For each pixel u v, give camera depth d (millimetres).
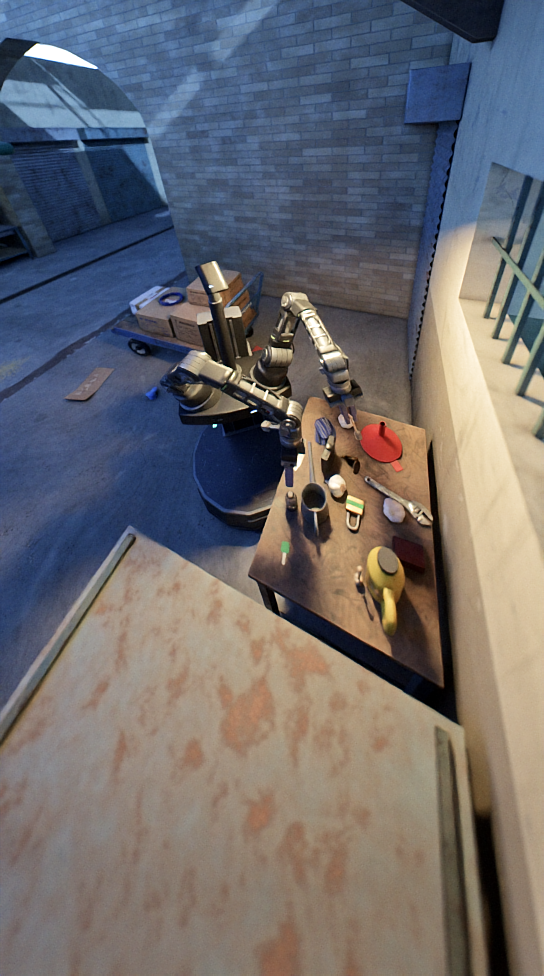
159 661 585
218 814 450
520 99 637
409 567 806
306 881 406
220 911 393
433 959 365
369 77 2046
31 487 1613
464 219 1025
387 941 374
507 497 511
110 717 531
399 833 431
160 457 1726
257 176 2729
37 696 556
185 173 3026
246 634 611
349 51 2020
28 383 2332
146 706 540
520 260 688
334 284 2963
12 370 2478
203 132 2730
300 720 518
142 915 394
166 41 2467
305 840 430
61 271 4404
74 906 401
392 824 437
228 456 1520
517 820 392
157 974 365
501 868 417
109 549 1347
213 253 3403
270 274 3223
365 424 1215
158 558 730
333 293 3020
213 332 1305
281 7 2051
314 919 387
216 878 411
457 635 681
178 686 557
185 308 2203
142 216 7394
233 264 3364
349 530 896
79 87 5949
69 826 448
